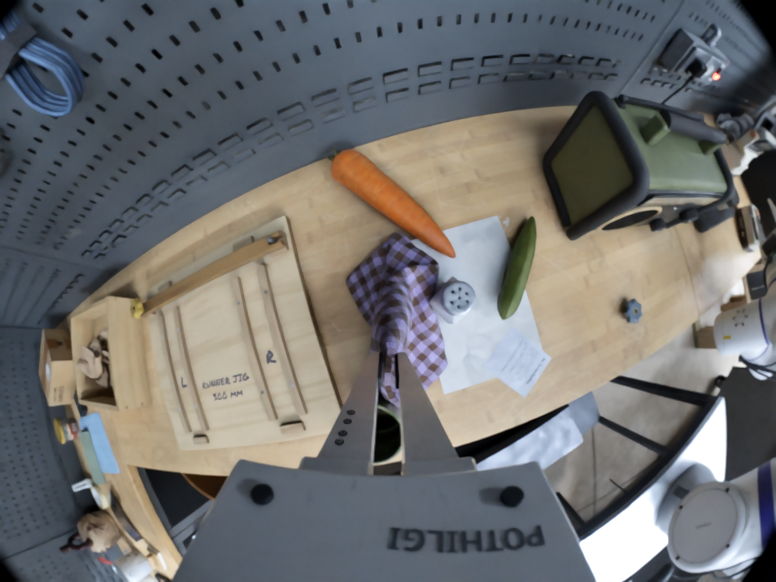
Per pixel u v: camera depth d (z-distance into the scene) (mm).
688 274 312
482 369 364
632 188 194
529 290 368
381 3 180
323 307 409
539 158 389
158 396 441
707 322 986
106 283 513
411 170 417
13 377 321
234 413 391
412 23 212
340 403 378
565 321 353
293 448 388
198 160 320
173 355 424
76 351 411
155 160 280
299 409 367
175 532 470
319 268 418
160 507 480
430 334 352
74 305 520
